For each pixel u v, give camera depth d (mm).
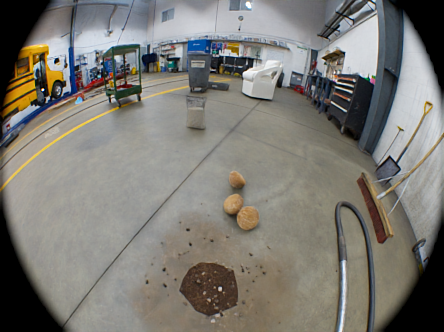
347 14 1562
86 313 130
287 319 248
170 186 681
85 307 145
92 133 1037
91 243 346
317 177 852
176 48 8774
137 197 591
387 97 926
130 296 260
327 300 267
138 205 557
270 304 300
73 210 417
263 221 574
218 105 1919
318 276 356
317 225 552
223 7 6098
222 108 1816
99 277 262
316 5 3911
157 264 379
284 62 6697
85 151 799
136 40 8264
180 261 406
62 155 703
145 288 300
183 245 456
